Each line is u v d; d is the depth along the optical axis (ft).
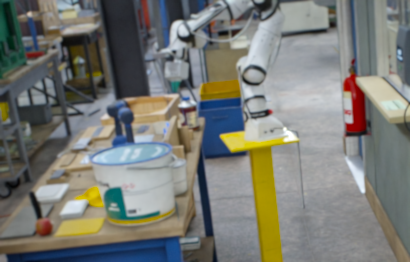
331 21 55.246
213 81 26.624
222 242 16.664
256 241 16.549
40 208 9.163
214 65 26.427
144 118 15.594
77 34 32.909
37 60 24.560
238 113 22.590
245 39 28.292
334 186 19.637
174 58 12.457
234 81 25.865
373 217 17.306
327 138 24.232
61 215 9.721
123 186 8.900
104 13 19.067
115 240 8.986
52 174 11.287
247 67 11.947
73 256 9.357
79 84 34.167
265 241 13.213
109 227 9.145
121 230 9.011
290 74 35.859
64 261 9.371
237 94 24.091
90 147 12.891
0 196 21.101
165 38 27.462
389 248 15.571
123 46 19.433
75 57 36.303
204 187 14.637
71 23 35.727
